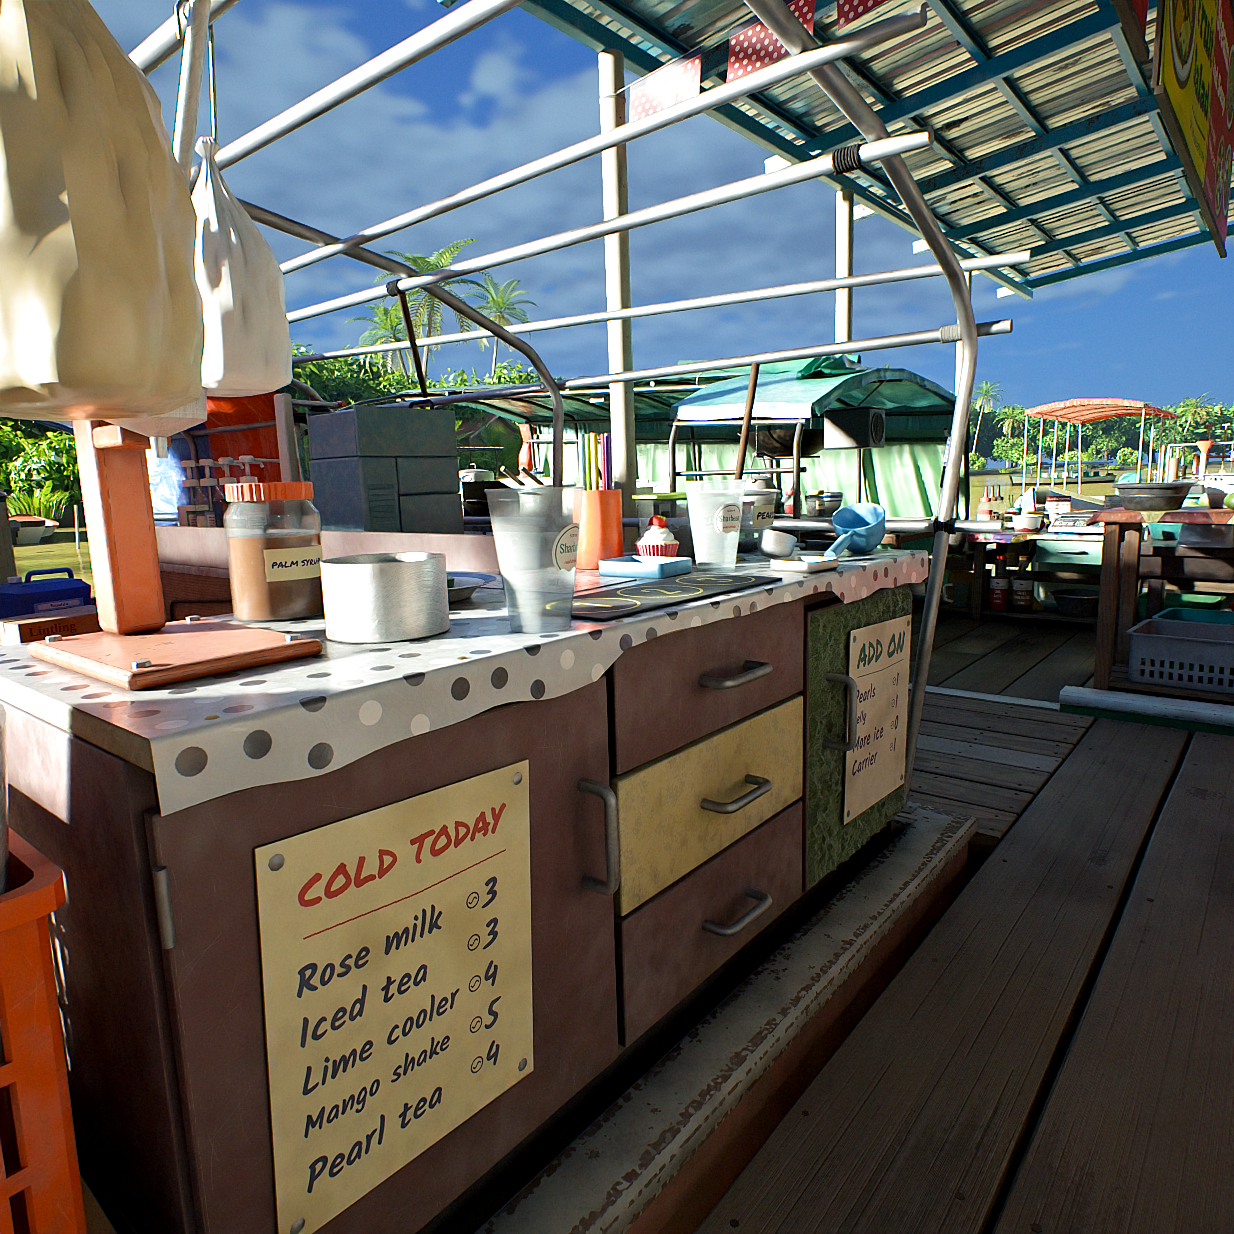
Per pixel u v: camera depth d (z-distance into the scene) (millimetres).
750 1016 974
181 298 411
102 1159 647
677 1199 823
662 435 5276
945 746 2065
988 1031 1016
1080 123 4246
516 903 731
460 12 808
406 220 1309
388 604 711
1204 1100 897
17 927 457
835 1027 1103
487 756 694
